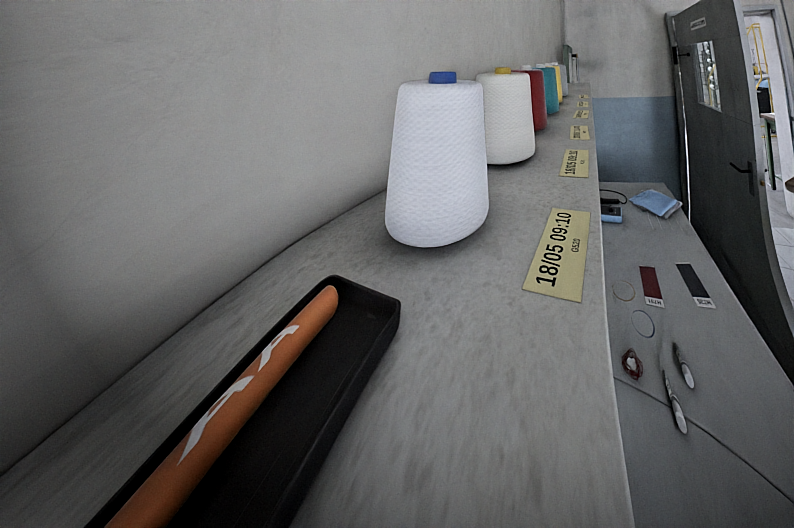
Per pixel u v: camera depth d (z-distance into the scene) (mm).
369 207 200
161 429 89
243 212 126
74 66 91
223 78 125
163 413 91
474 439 75
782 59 1996
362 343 94
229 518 73
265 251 134
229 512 74
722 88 1391
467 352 92
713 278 620
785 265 1363
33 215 89
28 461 93
